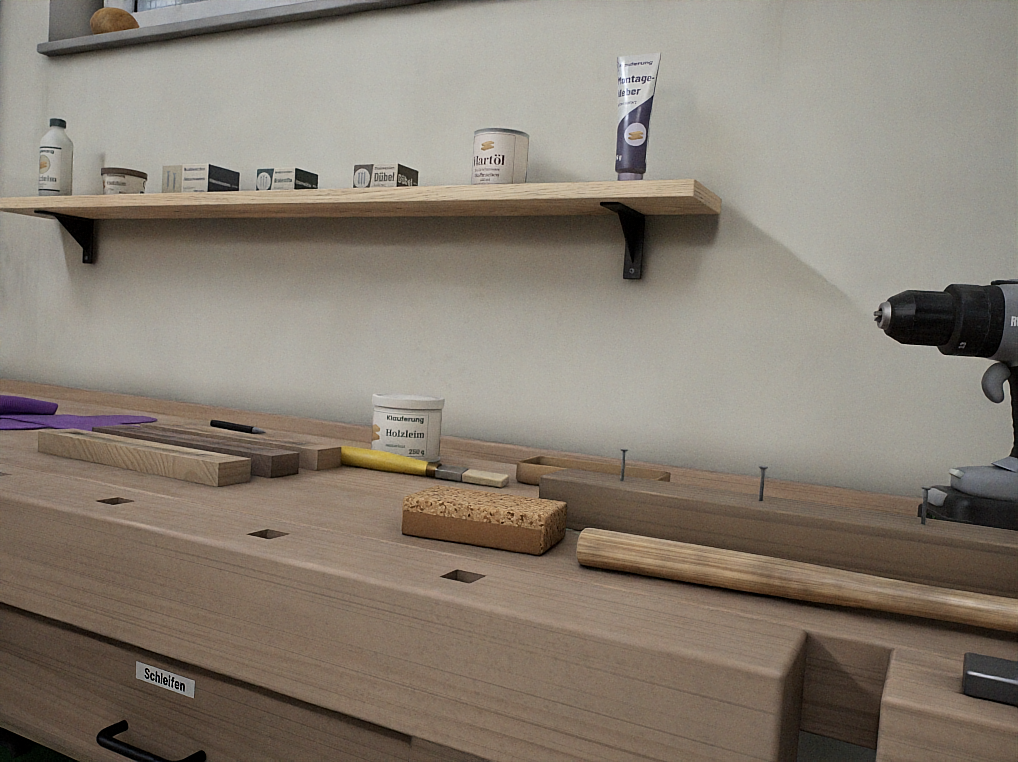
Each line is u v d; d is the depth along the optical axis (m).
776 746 0.410
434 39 1.273
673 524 0.645
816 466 1.035
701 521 0.635
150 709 0.784
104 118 1.612
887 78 0.991
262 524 0.635
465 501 0.624
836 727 0.472
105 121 1.611
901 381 0.990
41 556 0.663
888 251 0.994
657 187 0.974
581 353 1.174
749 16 1.061
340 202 1.184
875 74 0.997
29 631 0.863
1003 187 0.939
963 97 0.955
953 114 0.960
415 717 0.505
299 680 0.545
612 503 0.668
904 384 0.989
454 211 1.195
